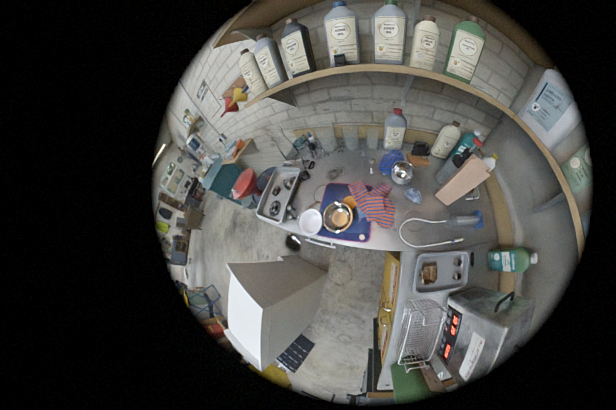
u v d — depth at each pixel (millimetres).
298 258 980
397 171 505
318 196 463
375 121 564
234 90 209
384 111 505
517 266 133
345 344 469
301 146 604
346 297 825
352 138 650
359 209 431
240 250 904
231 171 775
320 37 168
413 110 471
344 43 155
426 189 474
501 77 149
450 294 248
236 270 245
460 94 322
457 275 264
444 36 127
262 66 138
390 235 385
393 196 461
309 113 518
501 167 374
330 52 177
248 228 1111
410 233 385
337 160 562
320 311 702
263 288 287
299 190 478
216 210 1171
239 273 246
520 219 231
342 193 465
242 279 229
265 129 587
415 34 120
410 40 181
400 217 417
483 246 323
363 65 184
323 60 267
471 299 168
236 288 191
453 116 437
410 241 371
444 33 115
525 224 197
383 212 410
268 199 448
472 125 439
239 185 457
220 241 860
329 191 470
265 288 298
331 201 448
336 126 579
